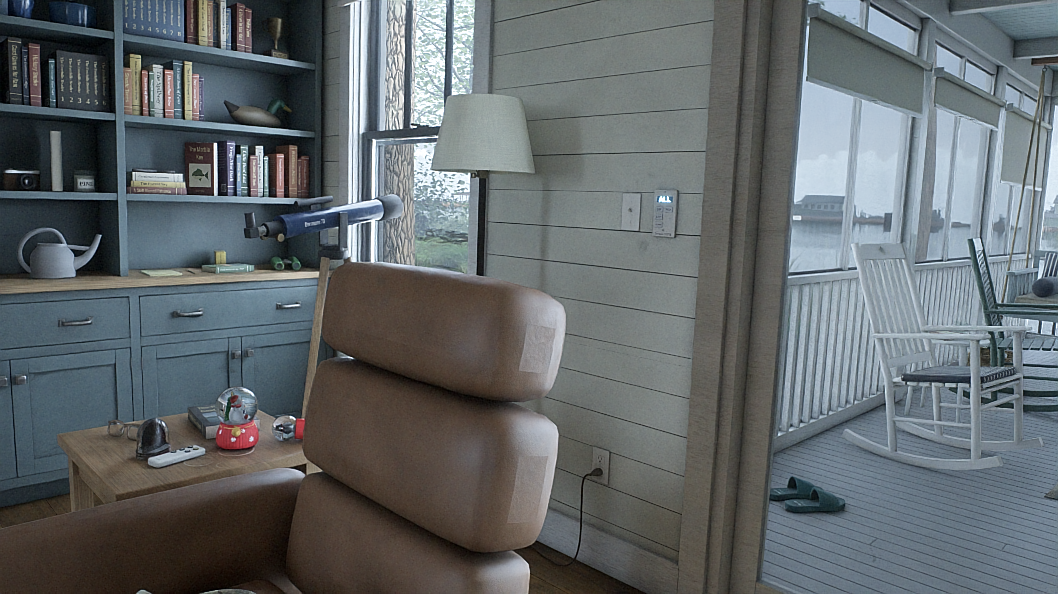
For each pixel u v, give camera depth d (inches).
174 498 56.27
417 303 49.45
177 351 122.30
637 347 91.90
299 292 136.63
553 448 47.73
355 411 54.01
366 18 133.83
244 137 141.98
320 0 137.56
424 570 47.18
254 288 130.44
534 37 100.89
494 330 44.84
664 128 86.92
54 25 108.46
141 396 119.05
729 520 85.70
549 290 102.03
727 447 83.68
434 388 50.50
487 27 106.29
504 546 45.84
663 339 89.03
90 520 51.94
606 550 96.63
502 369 44.94
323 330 58.03
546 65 99.66
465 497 45.04
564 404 101.42
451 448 46.38
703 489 85.39
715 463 84.94
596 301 96.14
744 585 86.13
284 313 135.02
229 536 57.72
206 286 124.44
